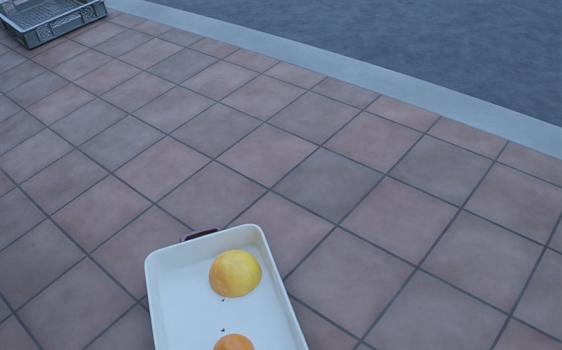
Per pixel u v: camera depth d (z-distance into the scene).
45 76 1.684
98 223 1.078
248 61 1.609
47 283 0.953
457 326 0.817
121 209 1.108
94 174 1.216
